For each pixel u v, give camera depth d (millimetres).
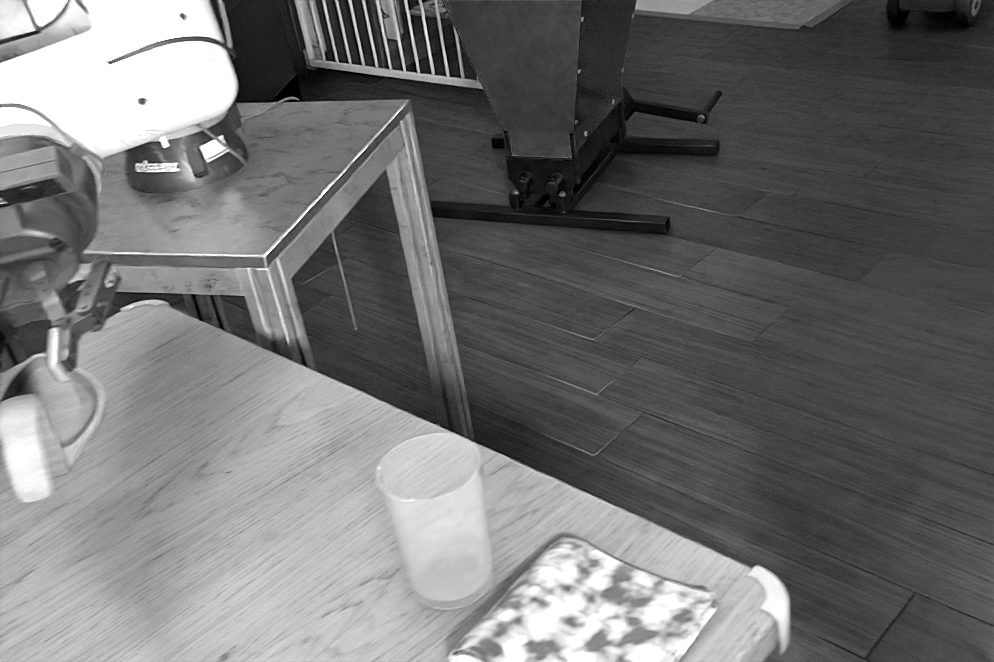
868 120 3102
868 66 3432
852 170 2860
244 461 974
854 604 1664
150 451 1007
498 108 2788
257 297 1278
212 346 1149
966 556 1716
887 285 2383
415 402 2259
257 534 889
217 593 839
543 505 869
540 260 2695
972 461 1890
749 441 2009
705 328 2340
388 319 2557
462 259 2755
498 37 2649
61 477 993
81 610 847
